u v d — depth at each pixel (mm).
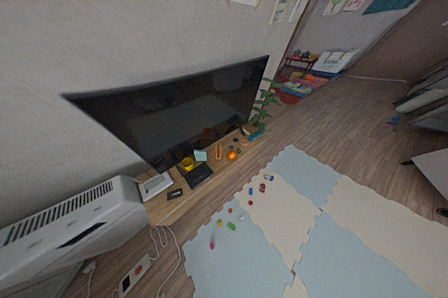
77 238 540
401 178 1312
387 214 1081
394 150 1550
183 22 502
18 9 344
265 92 966
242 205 1046
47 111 445
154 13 443
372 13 2630
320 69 3032
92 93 323
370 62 2892
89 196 589
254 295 753
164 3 446
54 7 358
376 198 1156
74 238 529
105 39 414
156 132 514
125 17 413
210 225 944
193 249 855
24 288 697
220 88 593
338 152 1506
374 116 2013
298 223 979
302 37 3346
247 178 1230
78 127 509
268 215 1003
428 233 1033
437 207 1164
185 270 804
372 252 922
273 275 800
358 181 1261
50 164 547
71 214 548
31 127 454
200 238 892
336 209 1067
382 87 2666
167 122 517
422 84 2400
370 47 2722
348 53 2679
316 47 3235
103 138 584
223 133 938
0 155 470
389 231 1009
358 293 807
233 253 847
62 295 791
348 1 2757
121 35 426
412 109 2005
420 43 2568
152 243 884
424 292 855
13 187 545
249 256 842
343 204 1098
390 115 2021
